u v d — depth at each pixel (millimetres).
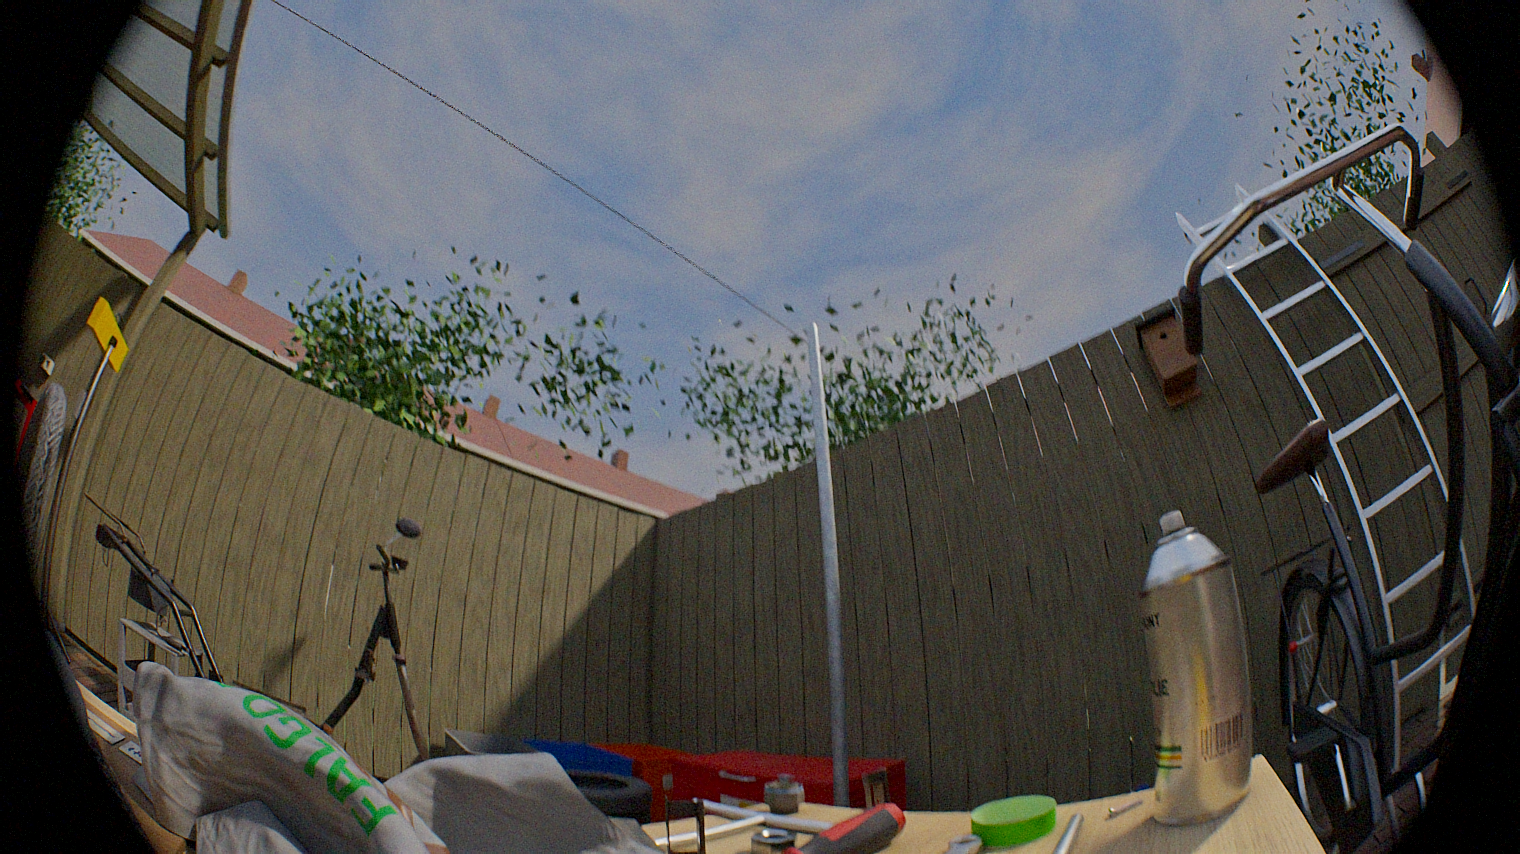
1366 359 1311
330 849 58
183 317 1010
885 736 1545
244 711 66
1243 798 105
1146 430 1317
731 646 2254
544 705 2035
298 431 1539
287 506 1394
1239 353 1108
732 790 1340
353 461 1752
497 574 2167
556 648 2240
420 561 1870
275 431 1431
